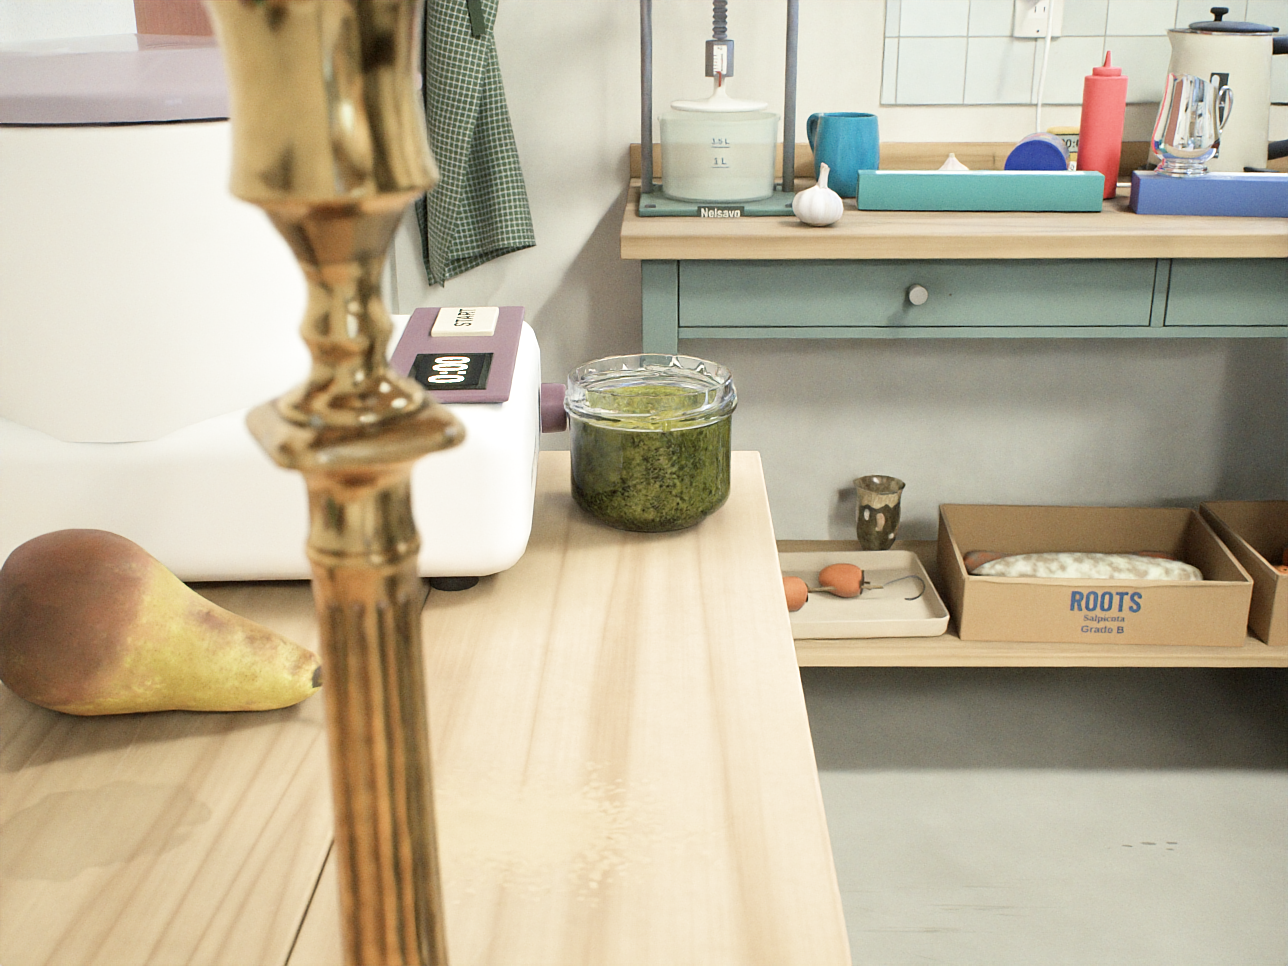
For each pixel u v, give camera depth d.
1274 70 2.140
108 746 0.513
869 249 1.741
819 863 0.444
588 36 2.144
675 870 0.441
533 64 2.159
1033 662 1.959
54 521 0.604
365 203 0.205
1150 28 2.123
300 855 0.450
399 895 0.249
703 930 0.414
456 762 0.501
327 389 0.220
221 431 0.599
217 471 0.600
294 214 0.206
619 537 0.695
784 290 1.788
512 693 0.548
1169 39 1.997
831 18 2.131
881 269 1.777
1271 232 1.733
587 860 0.446
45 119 0.551
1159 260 1.769
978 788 2.072
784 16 2.131
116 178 0.560
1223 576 2.048
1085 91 1.939
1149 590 1.955
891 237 1.736
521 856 0.448
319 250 0.211
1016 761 2.141
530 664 0.571
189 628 0.511
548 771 0.495
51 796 0.482
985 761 2.141
